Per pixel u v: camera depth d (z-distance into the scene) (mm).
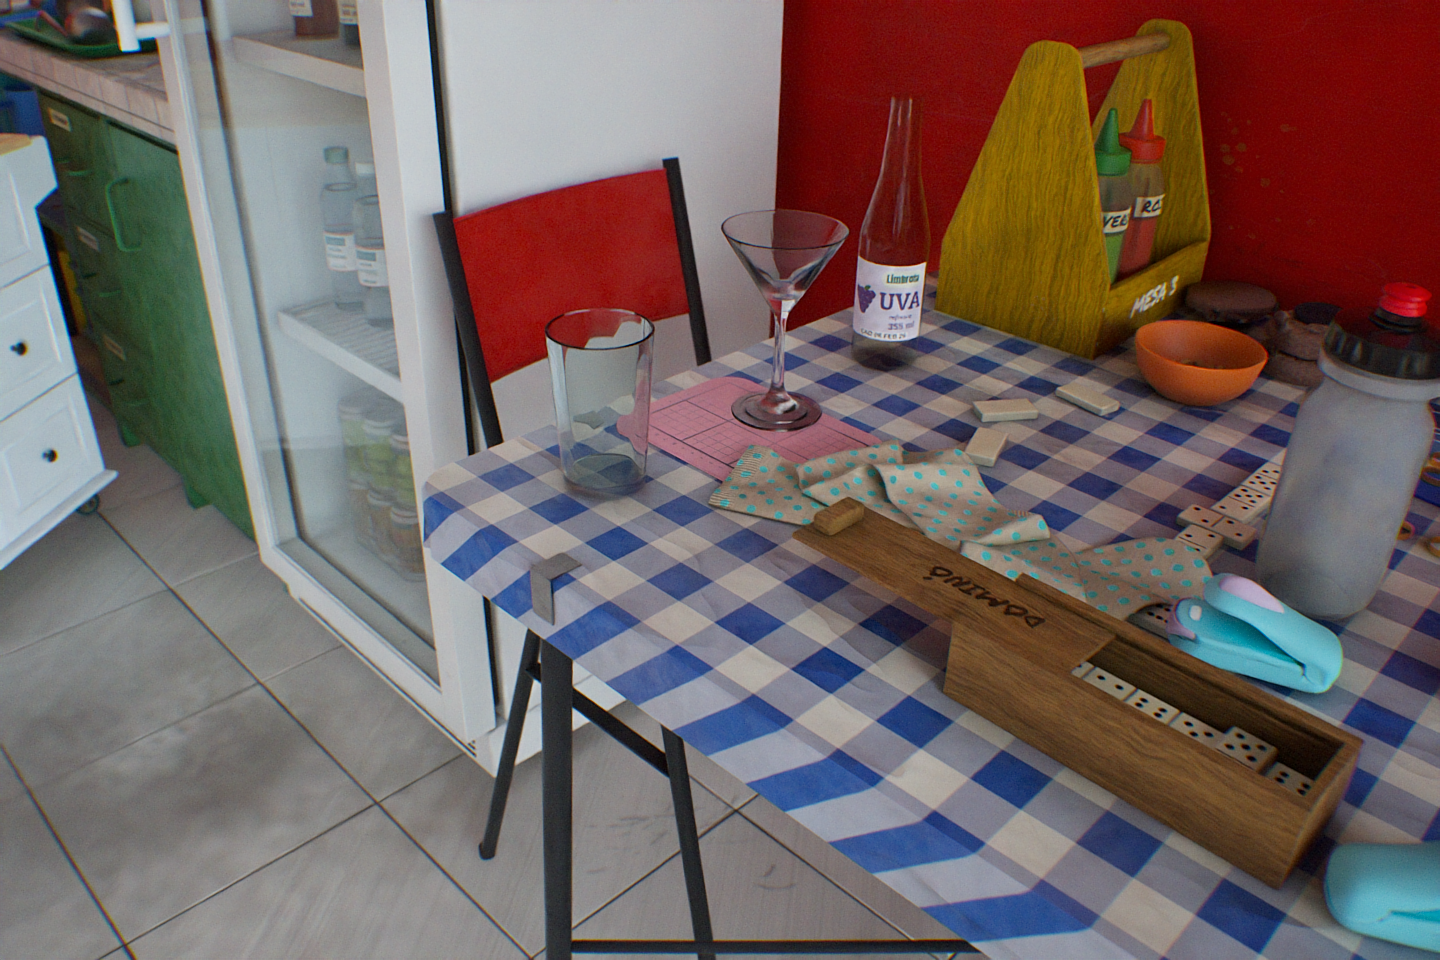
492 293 1175
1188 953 485
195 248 1720
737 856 1481
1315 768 545
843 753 590
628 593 708
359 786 1577
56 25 1964
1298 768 552
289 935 1358
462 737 1491
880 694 630
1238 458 875
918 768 581
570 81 1223
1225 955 484
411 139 1116
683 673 651
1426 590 725
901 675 645
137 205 1845
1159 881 519
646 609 694
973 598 631
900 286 960
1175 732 533
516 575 751
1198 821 533
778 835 1513
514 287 1198
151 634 1854
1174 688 589
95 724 1665
